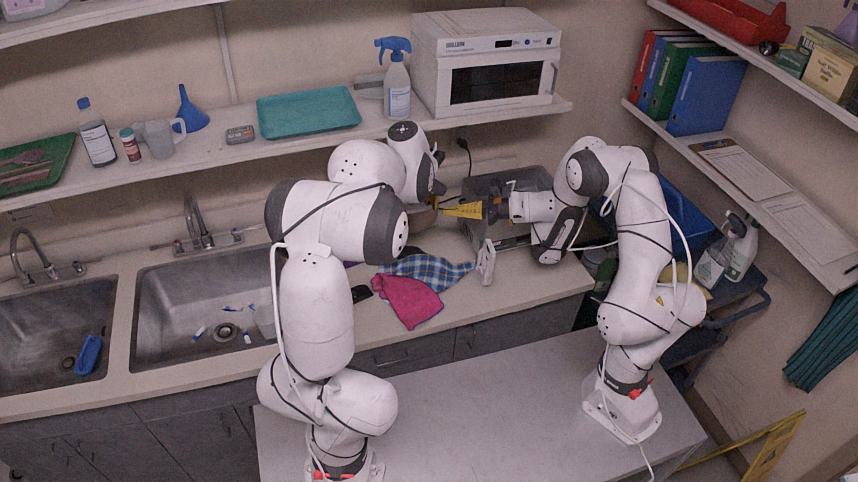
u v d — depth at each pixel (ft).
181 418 4.454
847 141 4.137
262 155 4.015
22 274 4.061
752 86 5.141
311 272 2.185
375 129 4.218
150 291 5.032
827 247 4.092
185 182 4.984
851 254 4.029
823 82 3.507
